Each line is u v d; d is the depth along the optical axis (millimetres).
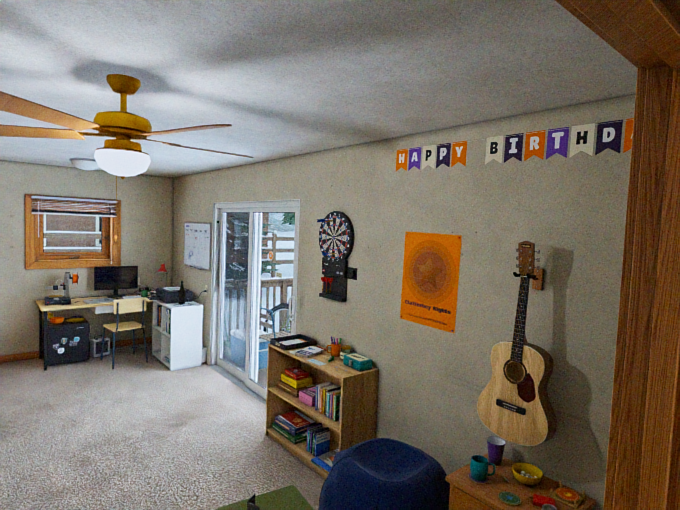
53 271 5537
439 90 1949
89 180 5723
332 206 3529
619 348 627
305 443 3482
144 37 1507
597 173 2012
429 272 2768
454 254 2621
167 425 3819
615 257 1957
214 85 2006
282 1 1226
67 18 1385
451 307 2640
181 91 2120
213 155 4126
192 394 4524
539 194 2221
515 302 2325
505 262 2368
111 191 5900
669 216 566
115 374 5012
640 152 606
